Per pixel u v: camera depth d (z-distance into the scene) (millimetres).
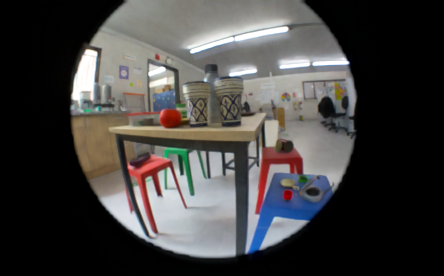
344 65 3946
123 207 809
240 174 284
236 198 290
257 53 3629
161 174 1525
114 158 1467
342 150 1489
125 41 2088
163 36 2414
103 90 1610
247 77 6552
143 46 2503
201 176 1461
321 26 1870
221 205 921
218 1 1599
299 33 2369
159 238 564
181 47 3014
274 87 6532
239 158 284
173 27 2164
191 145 349
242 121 465
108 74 1833
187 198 1034
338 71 4907
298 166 699
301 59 3956
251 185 1175
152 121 596
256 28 2350
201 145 334
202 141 332
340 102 2909
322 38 2377
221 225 702
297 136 2909
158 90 5326
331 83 6106
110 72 1867
